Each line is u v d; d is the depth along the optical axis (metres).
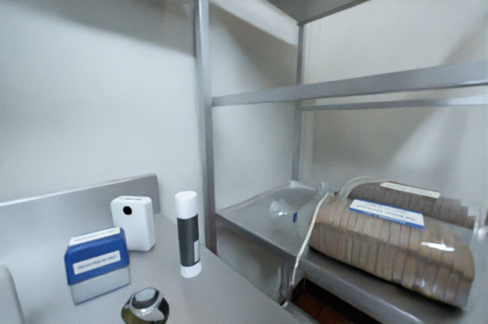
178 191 0.553
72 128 0.374
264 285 0.961
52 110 0.351
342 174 1.036
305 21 0.725
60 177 0.371
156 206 0.483
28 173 0.341
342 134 1.007
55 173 0.366
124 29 0.411
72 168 0.382
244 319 0.226
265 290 0.974
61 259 0.325
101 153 0.412
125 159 0.446
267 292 0.991
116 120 0.423
